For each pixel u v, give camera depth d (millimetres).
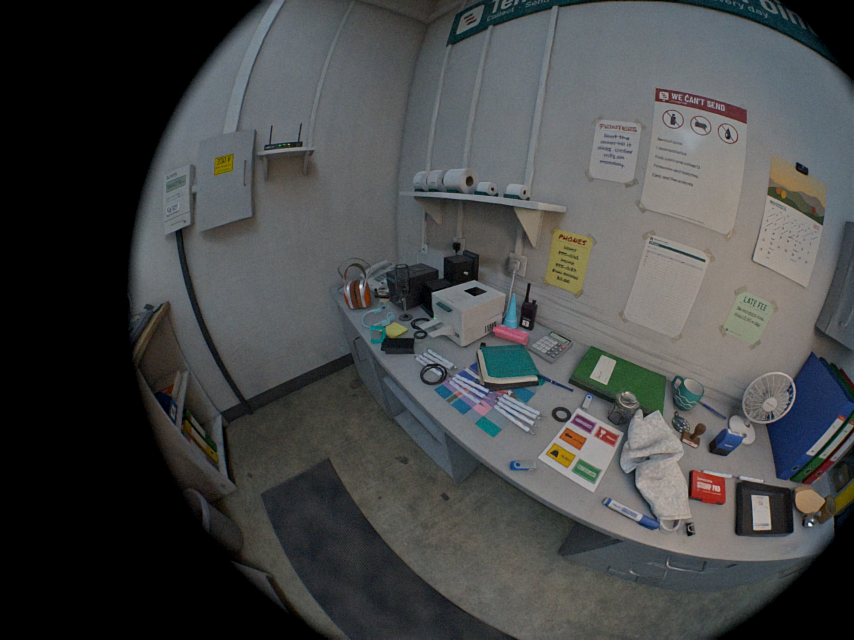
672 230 569
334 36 387
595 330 809
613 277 719
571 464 401
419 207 1207
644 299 676
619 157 586
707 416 515
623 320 737
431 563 452
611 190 638
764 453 328
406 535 543
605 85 513
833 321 228
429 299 880
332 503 525
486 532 648
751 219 412
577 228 741
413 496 735
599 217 687
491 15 546
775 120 244
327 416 957
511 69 652
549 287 871
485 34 626
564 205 742
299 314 981
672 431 474
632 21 337
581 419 519
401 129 1126
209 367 402
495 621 234
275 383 857
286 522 285
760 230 400
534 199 798
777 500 167
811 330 328
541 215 798
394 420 1109
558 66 559
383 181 1203
